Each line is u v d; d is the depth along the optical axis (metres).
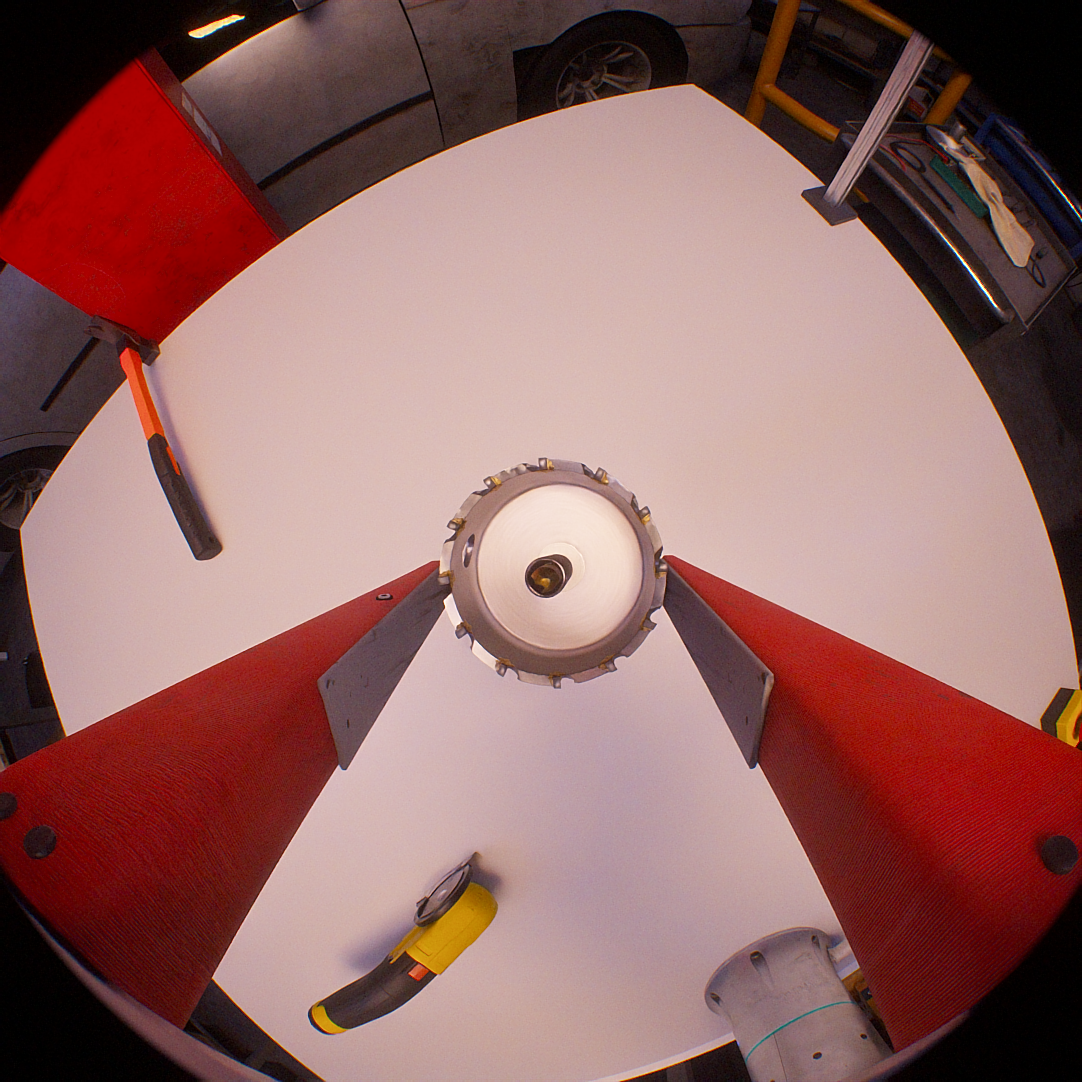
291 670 0.059
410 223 0.431
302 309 0.426
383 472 0.400
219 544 0.403
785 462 0.382
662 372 0.396
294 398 0.414
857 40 1.173
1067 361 1.226
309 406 0.412
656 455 0.388
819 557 0.371
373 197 0.440
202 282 0.481
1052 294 0.424
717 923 0.337
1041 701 0.330
